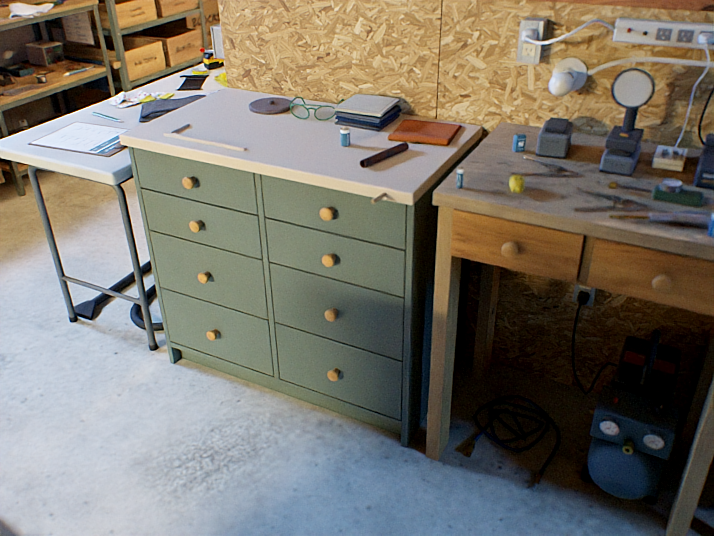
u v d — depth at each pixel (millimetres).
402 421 2047
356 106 2031
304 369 2142
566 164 1721
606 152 1669
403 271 1782
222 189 1943
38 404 2288
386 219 1729
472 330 2405
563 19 1797
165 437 2149
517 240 1561
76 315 2684
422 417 2178
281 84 2294
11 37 4005
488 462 2043
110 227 3360
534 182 1632
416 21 1979
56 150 2225
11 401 2303
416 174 1732
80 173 2124
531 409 2217
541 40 1793
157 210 2111
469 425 2174
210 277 2144
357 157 1833
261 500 1935
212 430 2171
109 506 1928
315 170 1762
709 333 2013
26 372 2430
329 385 2123
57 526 1876
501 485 1969
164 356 2493
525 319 2282
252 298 2099
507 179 1649
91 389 2347
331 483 1982
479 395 2292
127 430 2178
